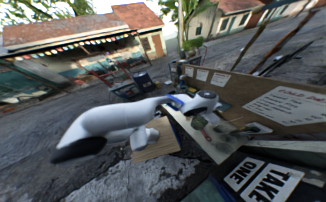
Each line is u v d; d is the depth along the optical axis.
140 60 6.481
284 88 0.292
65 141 0.168
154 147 0.649
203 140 0.622
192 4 4.842
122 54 5.589
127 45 5.334
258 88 0.357
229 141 0.583
